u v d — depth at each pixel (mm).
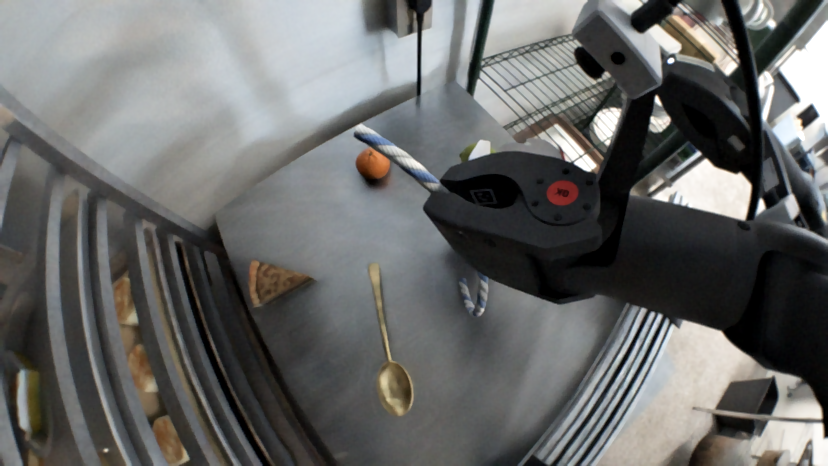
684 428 1116
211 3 236
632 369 382
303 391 402
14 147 93
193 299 416
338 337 430
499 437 383
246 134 464
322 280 457
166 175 403
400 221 489
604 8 66
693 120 196
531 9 556
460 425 390
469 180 198
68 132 202
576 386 405
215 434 286
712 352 1256
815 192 118
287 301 445
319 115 540
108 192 246
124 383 173
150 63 241
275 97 439
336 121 584
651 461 1073
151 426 276
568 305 447
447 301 450
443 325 438
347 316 440
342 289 453
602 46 76
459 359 422
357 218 490
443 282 459
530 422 389
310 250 472
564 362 418
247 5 271
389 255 471
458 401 402
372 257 470
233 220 488
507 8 524
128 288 305
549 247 136
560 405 396
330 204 498
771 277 76
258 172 565
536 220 148
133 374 266
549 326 437
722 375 1198
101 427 148
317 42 393
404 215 493
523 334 433
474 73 615
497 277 215
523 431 385
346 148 534
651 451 1094
